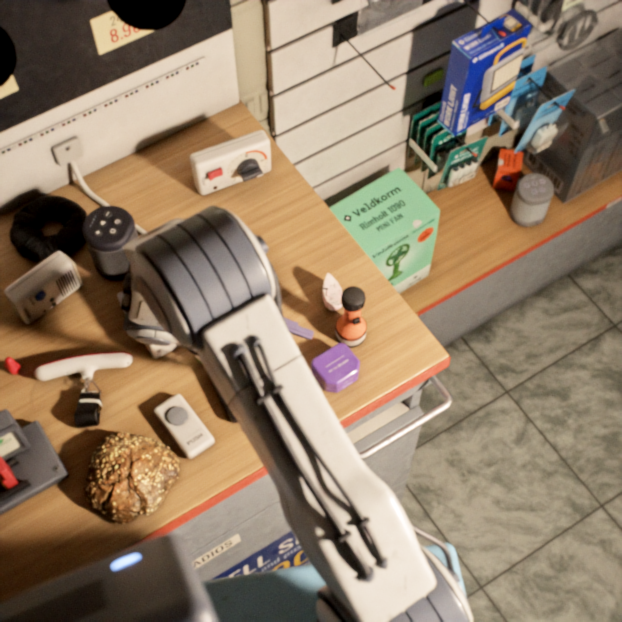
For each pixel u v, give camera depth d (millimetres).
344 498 735
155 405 1269
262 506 1395
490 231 2104
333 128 1719
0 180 1364
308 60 1532
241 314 717
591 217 2200
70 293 1347
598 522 2110
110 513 1182
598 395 2260
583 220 2135
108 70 1312
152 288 708
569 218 2121
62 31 1217
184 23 1324
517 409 2244
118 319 1334
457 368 2297
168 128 1480
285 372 729
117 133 1424
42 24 1192
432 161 1856
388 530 742
